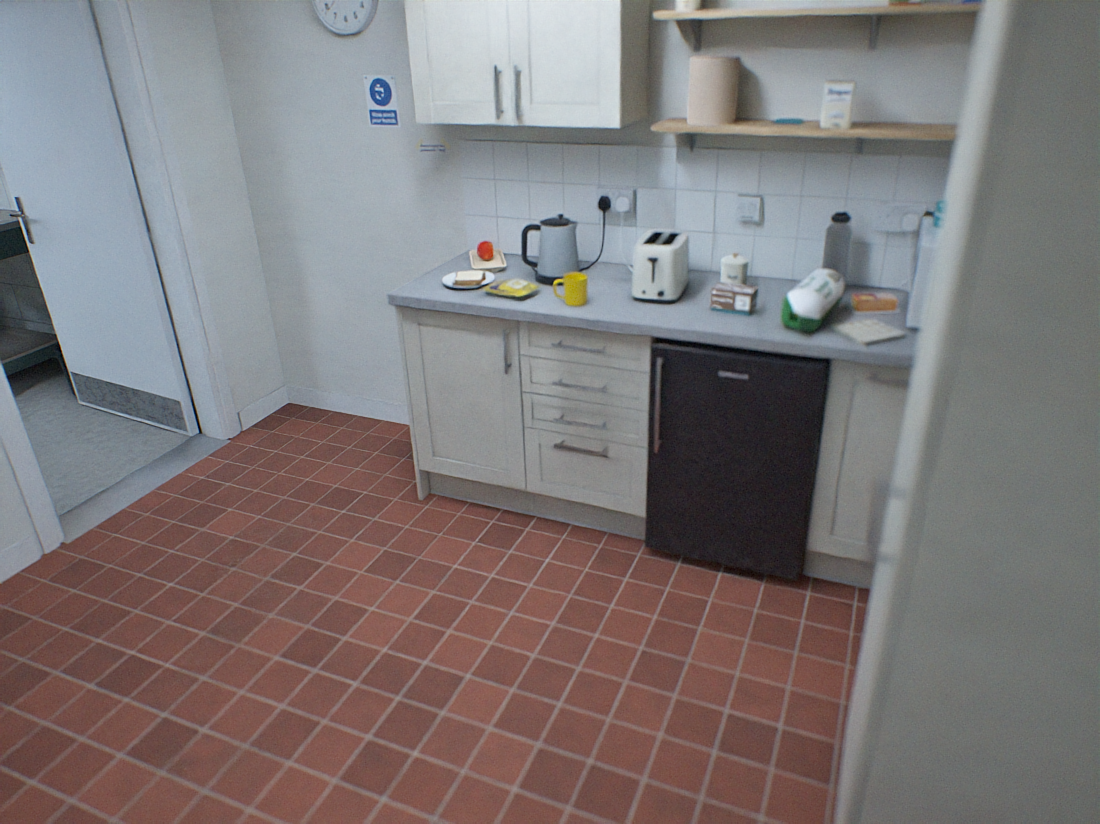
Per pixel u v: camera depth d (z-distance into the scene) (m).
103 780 2.140
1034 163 0.971
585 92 2.627
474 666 2.478
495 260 3.243
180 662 2.526
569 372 2.790
